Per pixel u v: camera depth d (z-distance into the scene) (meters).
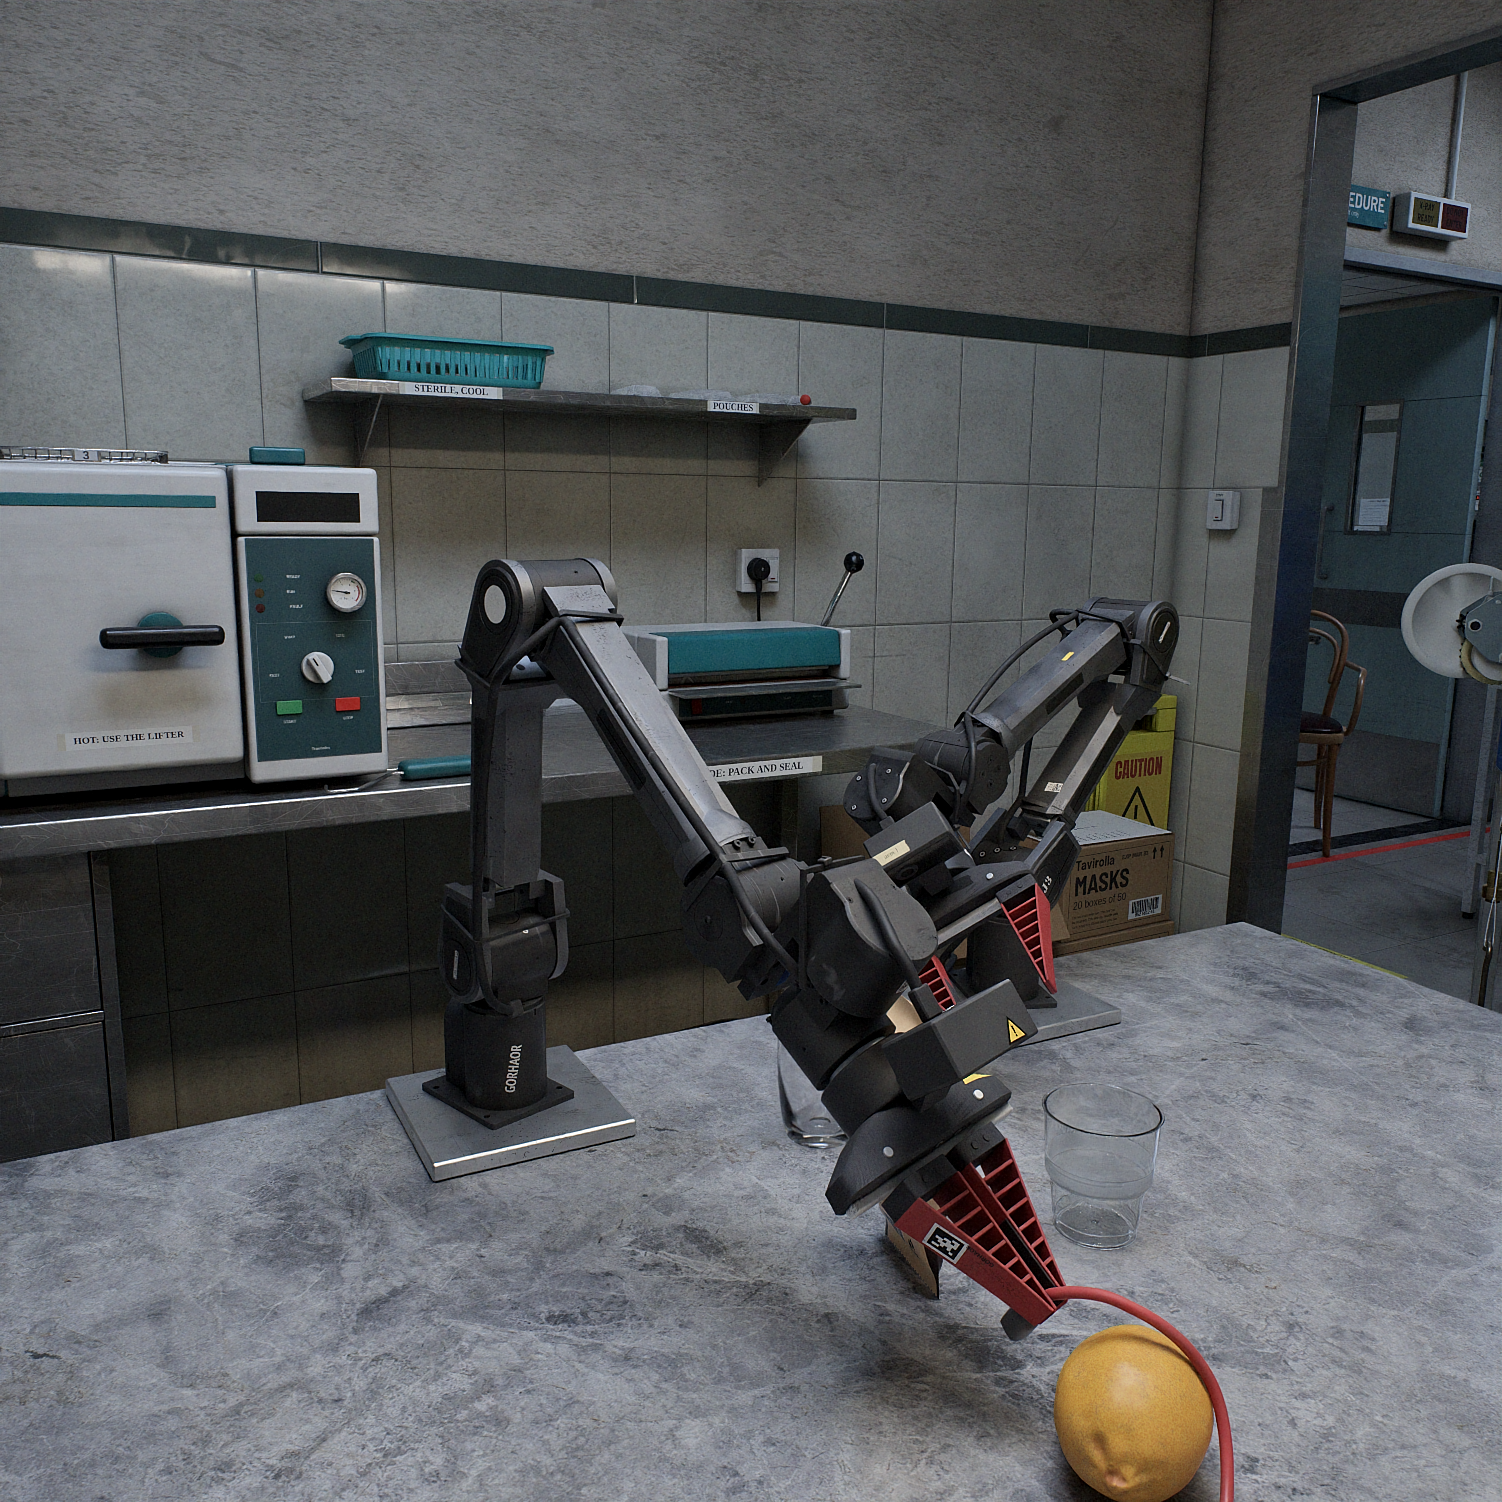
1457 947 3.740
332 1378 0.713
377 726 1.619
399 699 2.178
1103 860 2.695
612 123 2.241
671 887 2.549
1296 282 2.717
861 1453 0.661
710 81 2.315
